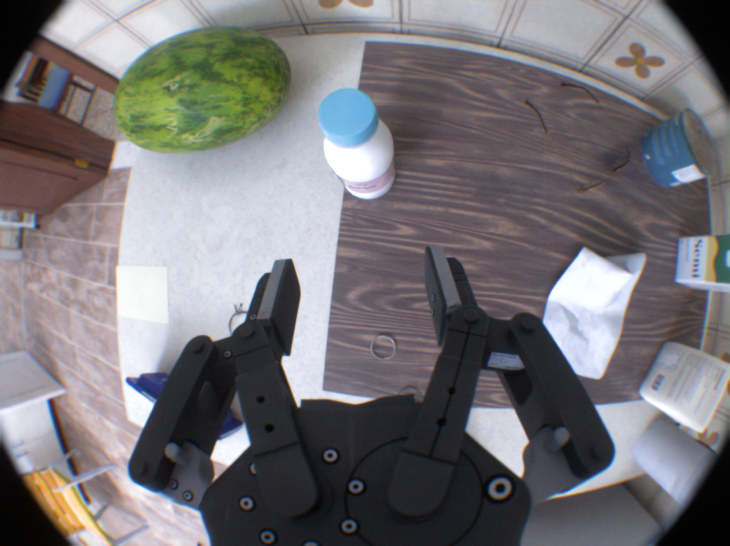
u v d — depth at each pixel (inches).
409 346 14.56
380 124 9.61
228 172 15.51
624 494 15.15
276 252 15.25
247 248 15.42
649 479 14.12
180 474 2.64
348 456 2.67
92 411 52.71
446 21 13.42
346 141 8.32
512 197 13.92
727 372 6.41
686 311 12.42
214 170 15.61
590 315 13.36
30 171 31.16
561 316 13.45
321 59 14.89
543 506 17.45
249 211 15.39
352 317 14.83
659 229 12.75
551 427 2.74
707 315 12.06
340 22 14.71
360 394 14.84
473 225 14.16
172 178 15.96
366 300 14.75
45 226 54.30
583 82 13.15
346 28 15.30
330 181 14.91
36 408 45.76
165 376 15.34
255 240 15.36
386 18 14.01
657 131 10.76
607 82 13.65
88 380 52.34
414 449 2.38
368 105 7.92
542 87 13.52
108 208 50.23
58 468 40.03
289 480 2.21
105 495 54.83
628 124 12.84
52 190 42.87
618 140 13.01
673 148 9.59
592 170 13.32
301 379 15.21
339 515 2.19
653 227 12.82
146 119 10.41
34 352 56.87
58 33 8.15
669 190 12.53
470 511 2.07
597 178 13.30
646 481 14.39
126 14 10.23
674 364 10.72
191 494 2.45
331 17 14.24
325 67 14.87
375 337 14.72
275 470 2.28
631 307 13.12
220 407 3.90
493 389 14.12
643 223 12.93
